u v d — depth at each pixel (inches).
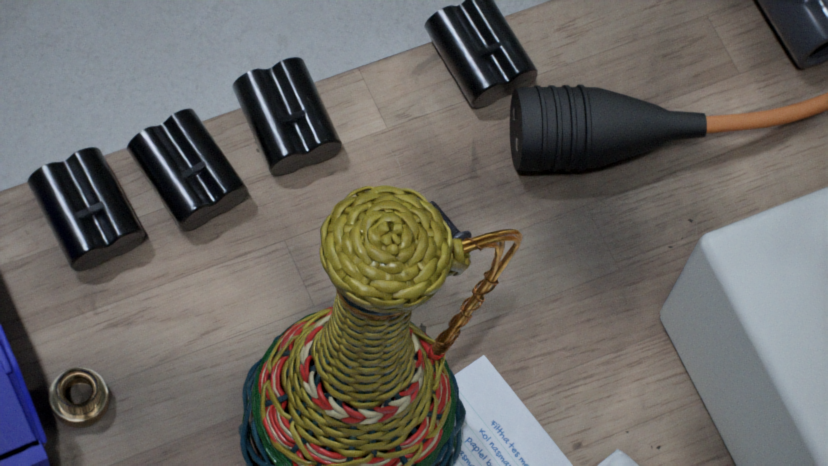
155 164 42.64
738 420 40.67
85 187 42.34
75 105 82.56
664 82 45.46
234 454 41.18
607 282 43.38
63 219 41.95
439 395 37.12
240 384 41.79
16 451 39.26
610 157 43.38
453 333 36.17
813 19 44.77
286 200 43.55
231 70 83.78
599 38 45.78
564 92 43.24
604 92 43.38
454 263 31.99
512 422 41.92
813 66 45.83
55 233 42.12
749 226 39.36
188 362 41.89
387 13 85.46
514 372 42.38
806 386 38.11
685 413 42.32
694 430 42.18
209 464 41.05
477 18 44.71
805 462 38.16
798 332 38.54
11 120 82.06
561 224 43.84
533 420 41.97
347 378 34.88
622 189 44.30
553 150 42.97
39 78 82.92
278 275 42.83
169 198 42.48
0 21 83.83
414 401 36.30
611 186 44.31
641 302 43.25
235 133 44.09
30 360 41.63
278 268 42.90
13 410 41.01
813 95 45.63
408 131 44.45
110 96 82.85
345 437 36.28
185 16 84.62
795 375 38.18
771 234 39.33
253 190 43.58
